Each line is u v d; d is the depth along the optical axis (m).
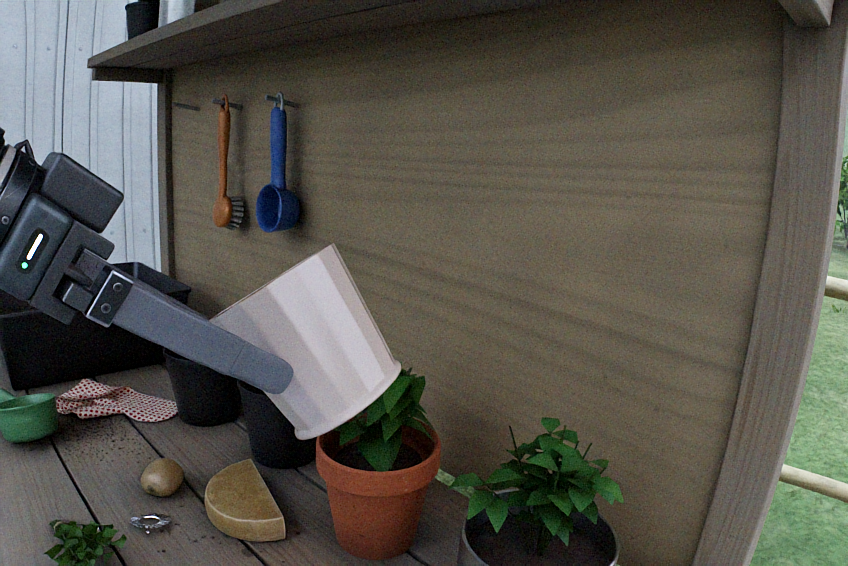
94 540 0.544
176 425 0.823
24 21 2.002
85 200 0.237
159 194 1.287
